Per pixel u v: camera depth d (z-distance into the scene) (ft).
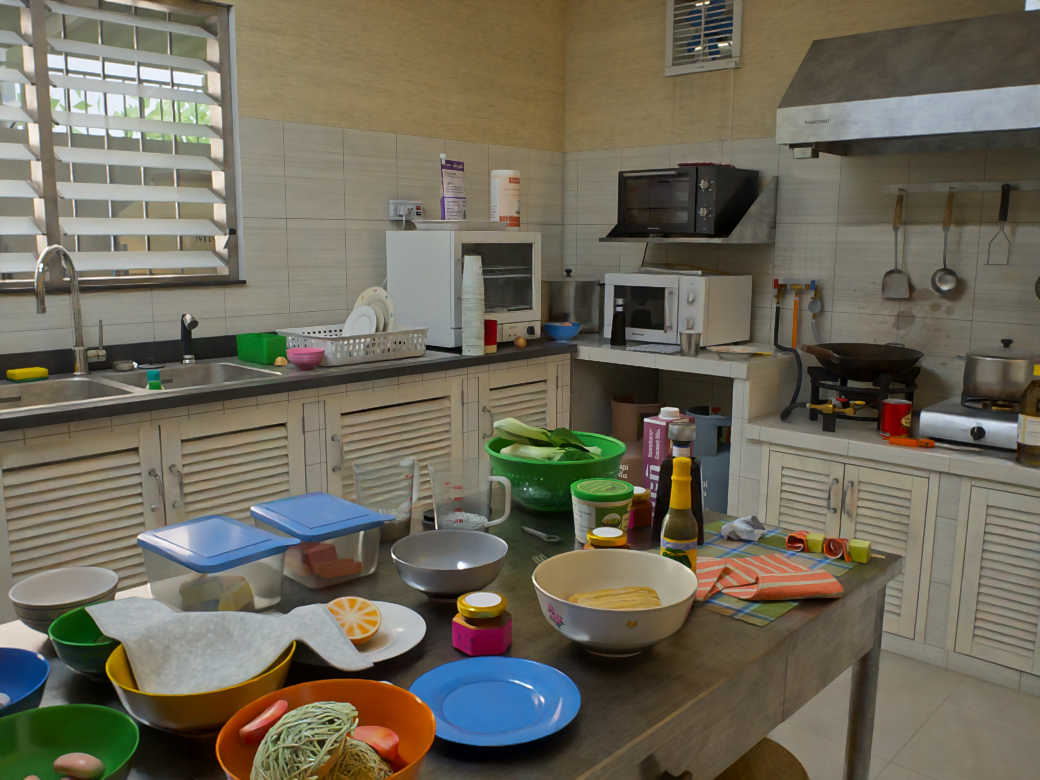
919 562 8.686
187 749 2.596
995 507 8.177
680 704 2.875
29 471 6.695
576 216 13.554
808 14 10.734
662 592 3.460
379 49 10.841
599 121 13.043
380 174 11.087
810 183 10.991
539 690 2.900
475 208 12.343
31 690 2.733
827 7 10.566
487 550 3.916
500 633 3.189
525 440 5.106
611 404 11.592
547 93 13.121
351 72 10.588
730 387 12.114
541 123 13.105
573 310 12.593
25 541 6.720
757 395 9.908
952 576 8.484
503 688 2.930
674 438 4.328
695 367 10.088
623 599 3.319
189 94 9.459
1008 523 8.096
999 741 7.360
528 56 12.737
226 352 9.779
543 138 13.176
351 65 10.576
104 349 8.797
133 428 7.212
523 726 2.699
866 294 10.689
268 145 9.910
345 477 8.897
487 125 12.316
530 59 12.774
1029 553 8.010
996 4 9.335
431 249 10.339
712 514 4.884
